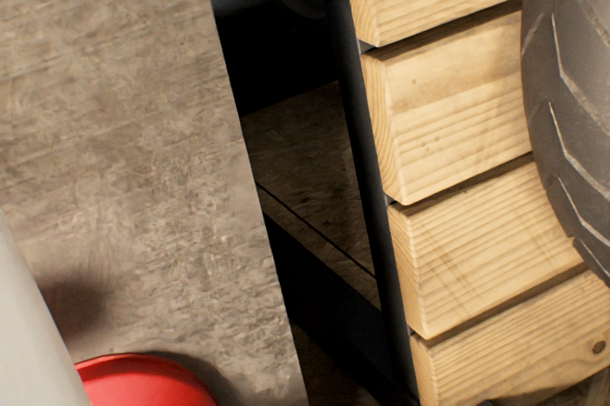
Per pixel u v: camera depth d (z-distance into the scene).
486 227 0.597
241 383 0.449
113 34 0.364
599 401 0.691
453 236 0.587
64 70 0.360
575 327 0.668
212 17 0.380
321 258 0.935
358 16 0.523
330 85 1.323
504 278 0.620
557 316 0.655
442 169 0.564
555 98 0.500
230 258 0.423
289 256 0.861
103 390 0.395
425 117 0.546
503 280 0.620
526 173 0.597
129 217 0.393
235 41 1.354
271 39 1.379
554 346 0.664
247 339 0.442
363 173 0.601
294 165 1.125
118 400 0.395
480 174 0.597
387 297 0.643
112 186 0.385
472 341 0.625
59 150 0.370
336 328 0.754
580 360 0.683
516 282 0.626
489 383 0.647
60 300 0.392
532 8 0.502
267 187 1.089
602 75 0.473
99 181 0.382
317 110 1.255
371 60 0.530
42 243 0.380
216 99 0.393
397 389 0.680
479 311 0.620
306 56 1.414
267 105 1.305
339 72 0.577
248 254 0.426
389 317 0.653
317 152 1.144
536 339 0.653
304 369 0.789
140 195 0.392
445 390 0.629
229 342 0.438
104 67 0.367
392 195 0.570
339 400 0.747
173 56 0.378
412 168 0.554
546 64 0.497
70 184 0.377
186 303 0.420
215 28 0.382
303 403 0.471
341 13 0.544
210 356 0.436
